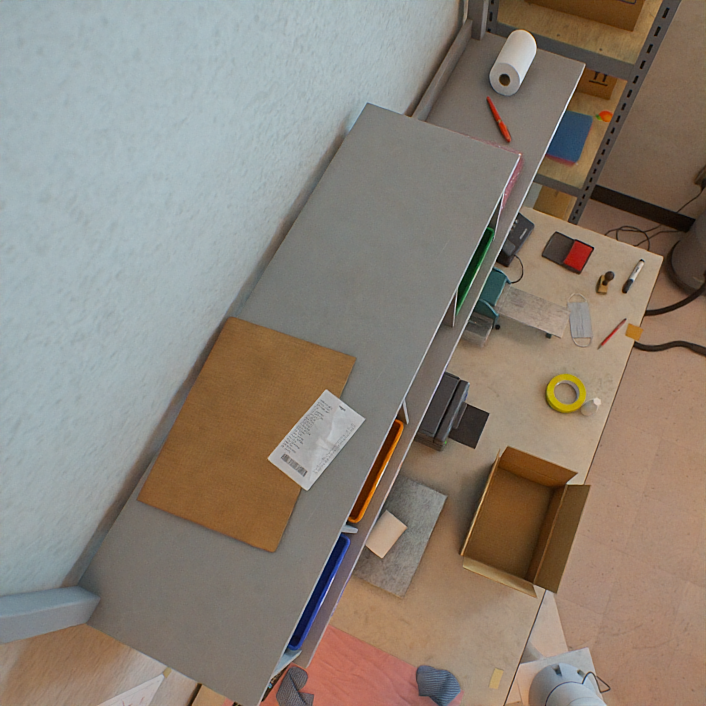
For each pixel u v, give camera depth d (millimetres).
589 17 1202
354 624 1273
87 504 598
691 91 1974
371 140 793
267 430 655
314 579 610
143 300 550
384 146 789
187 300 621
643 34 1192
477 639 1262
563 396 1438
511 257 1529
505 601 1286
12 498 493
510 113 1071
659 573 2154
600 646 2076
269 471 642
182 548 621
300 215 755
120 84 427
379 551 1213
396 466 861
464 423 1341
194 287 623
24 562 542
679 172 2323
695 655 2064
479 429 1336
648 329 2472
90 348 508
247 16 529
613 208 2668
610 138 1365
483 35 1132
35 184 394
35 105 372
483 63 1110
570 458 1388
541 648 2064
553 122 1064
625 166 2416
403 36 885
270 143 650
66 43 375
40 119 379
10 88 353
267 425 657
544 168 1600
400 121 803
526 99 1081
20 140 372
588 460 1386
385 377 682
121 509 665
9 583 535
